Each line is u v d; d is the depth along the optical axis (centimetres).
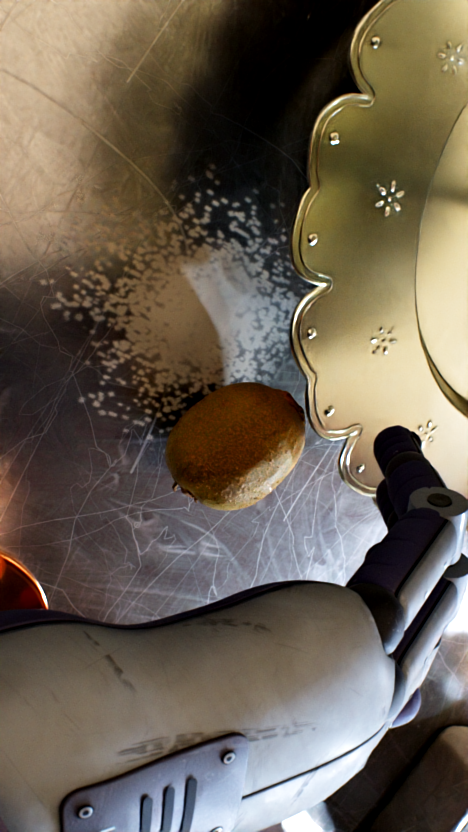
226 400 31.6
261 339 34.4
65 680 14.3
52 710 14.0
